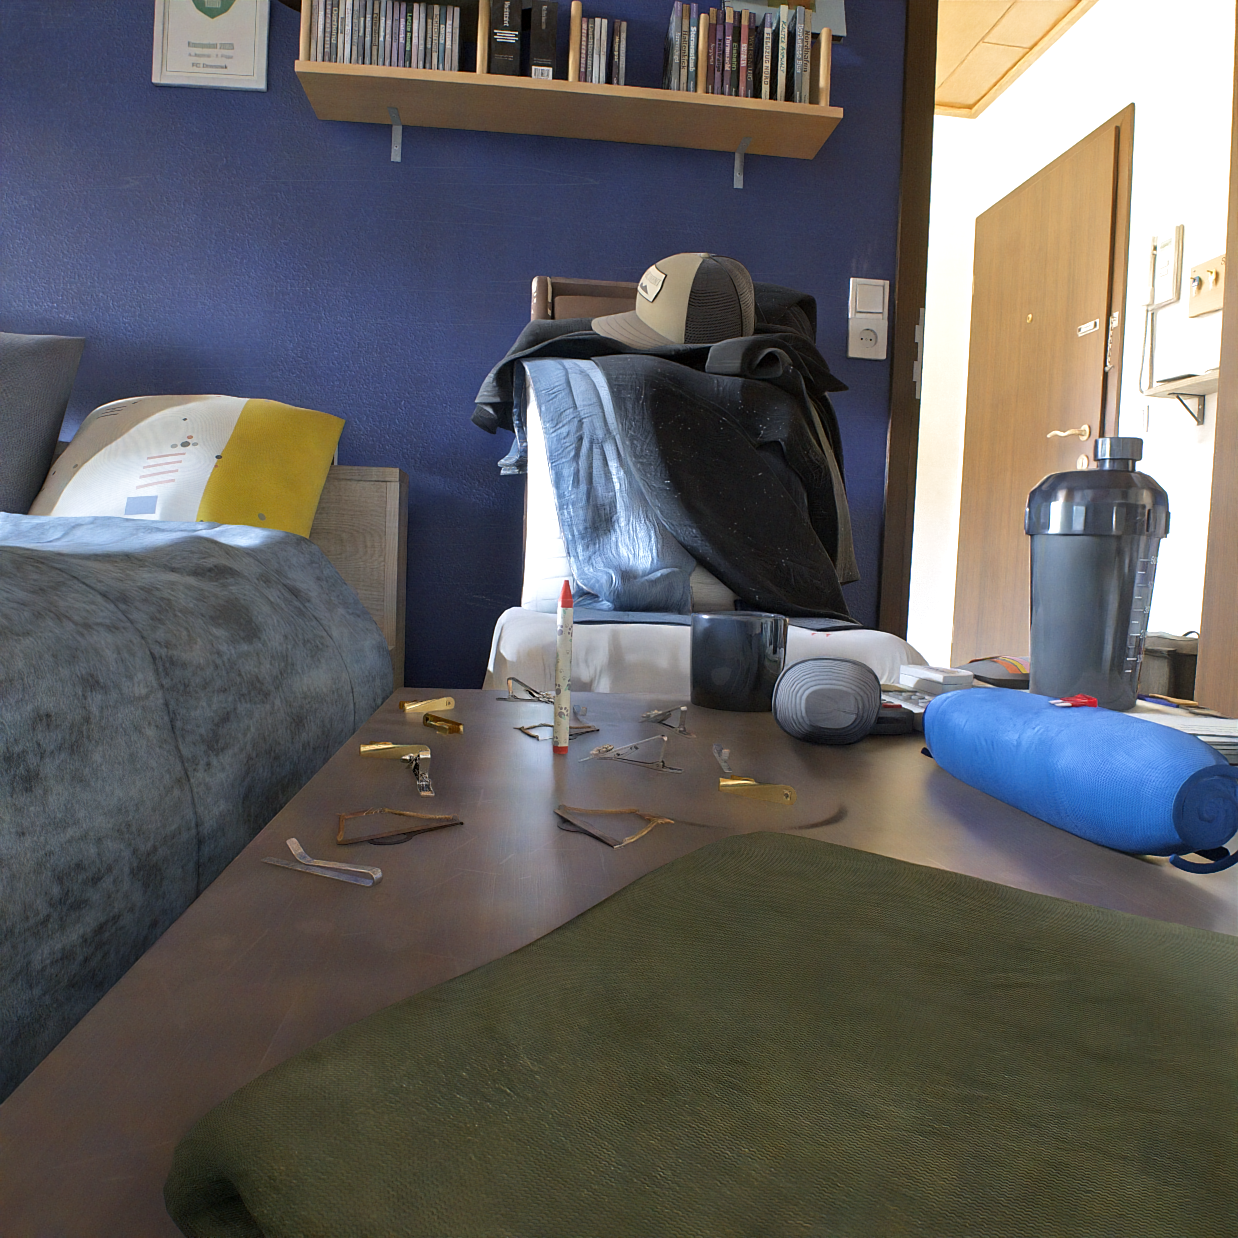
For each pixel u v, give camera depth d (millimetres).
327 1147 150
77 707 420
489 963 246
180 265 1659
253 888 319
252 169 1659
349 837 381
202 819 532
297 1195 139
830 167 1767
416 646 1759
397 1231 133
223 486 1282
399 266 1700
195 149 1646
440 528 1746
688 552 1287
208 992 242
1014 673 782
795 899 286
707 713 732
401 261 1700
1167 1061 204
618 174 1727
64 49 1607
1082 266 2850
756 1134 174
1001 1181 163
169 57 1620
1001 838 415
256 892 315
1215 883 360
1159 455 2522
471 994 219
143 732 484
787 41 1645
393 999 244
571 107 1591
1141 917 279
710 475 1316
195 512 1256
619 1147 164
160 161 1641
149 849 464
